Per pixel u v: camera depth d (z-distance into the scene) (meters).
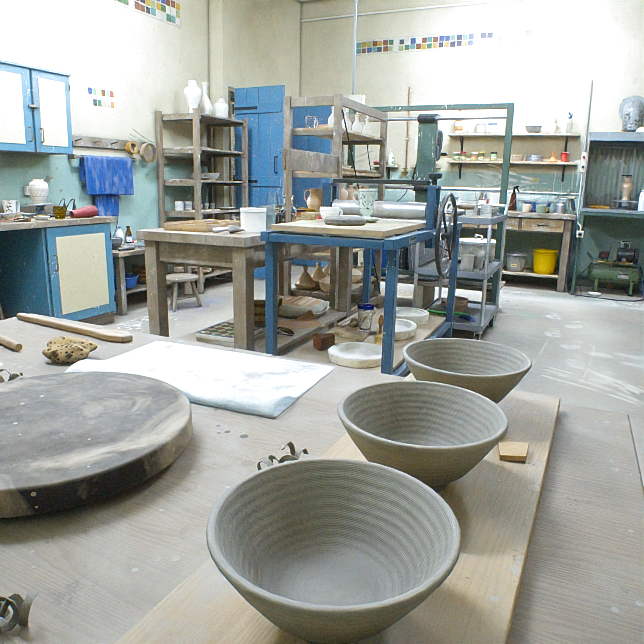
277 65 6.409
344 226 2.214
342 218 2.238
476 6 5.887
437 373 0.546
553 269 5.755
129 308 4.483
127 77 4.568
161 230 2.566
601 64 5.504
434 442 0.488
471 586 0.334
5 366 0.759
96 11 4.177
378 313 3.361
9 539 0.390
